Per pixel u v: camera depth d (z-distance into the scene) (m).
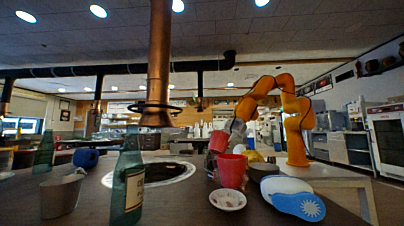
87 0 1.675
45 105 5.608
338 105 3.509
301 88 4.939
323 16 1.946
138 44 2.533
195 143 2.277
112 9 1.802
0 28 2.112
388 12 1.890
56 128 6.011
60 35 2.277
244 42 2.506
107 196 0.356
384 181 2.120
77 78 4.118
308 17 1.961
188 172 0.545
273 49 2.732
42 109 5.504
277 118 6.399
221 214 0.275
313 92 4.360
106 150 3.376
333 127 3.297
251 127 11.587
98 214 0.279
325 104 3.914
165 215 0.273
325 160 3.596
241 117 0.597
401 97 2.103
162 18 0.644
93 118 6.803
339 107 3.483
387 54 2.511
